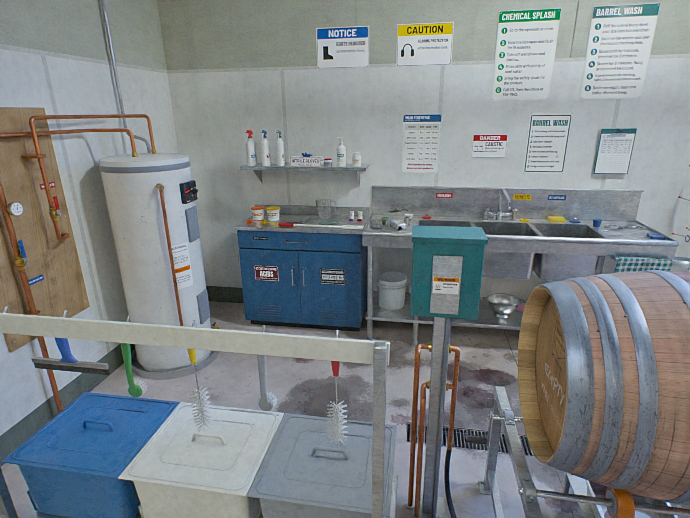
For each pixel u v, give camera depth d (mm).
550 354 1474
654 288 1214
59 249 2488
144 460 1435
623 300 1197
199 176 3725
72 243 2579
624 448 1106
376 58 3182
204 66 3413
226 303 4069
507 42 3003
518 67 3041
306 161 3308
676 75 2903
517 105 3124
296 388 2805
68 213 2540
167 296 2785
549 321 1500
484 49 3044
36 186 2321
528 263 2945
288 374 2955
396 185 3461
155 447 1490
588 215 3275
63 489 1466
